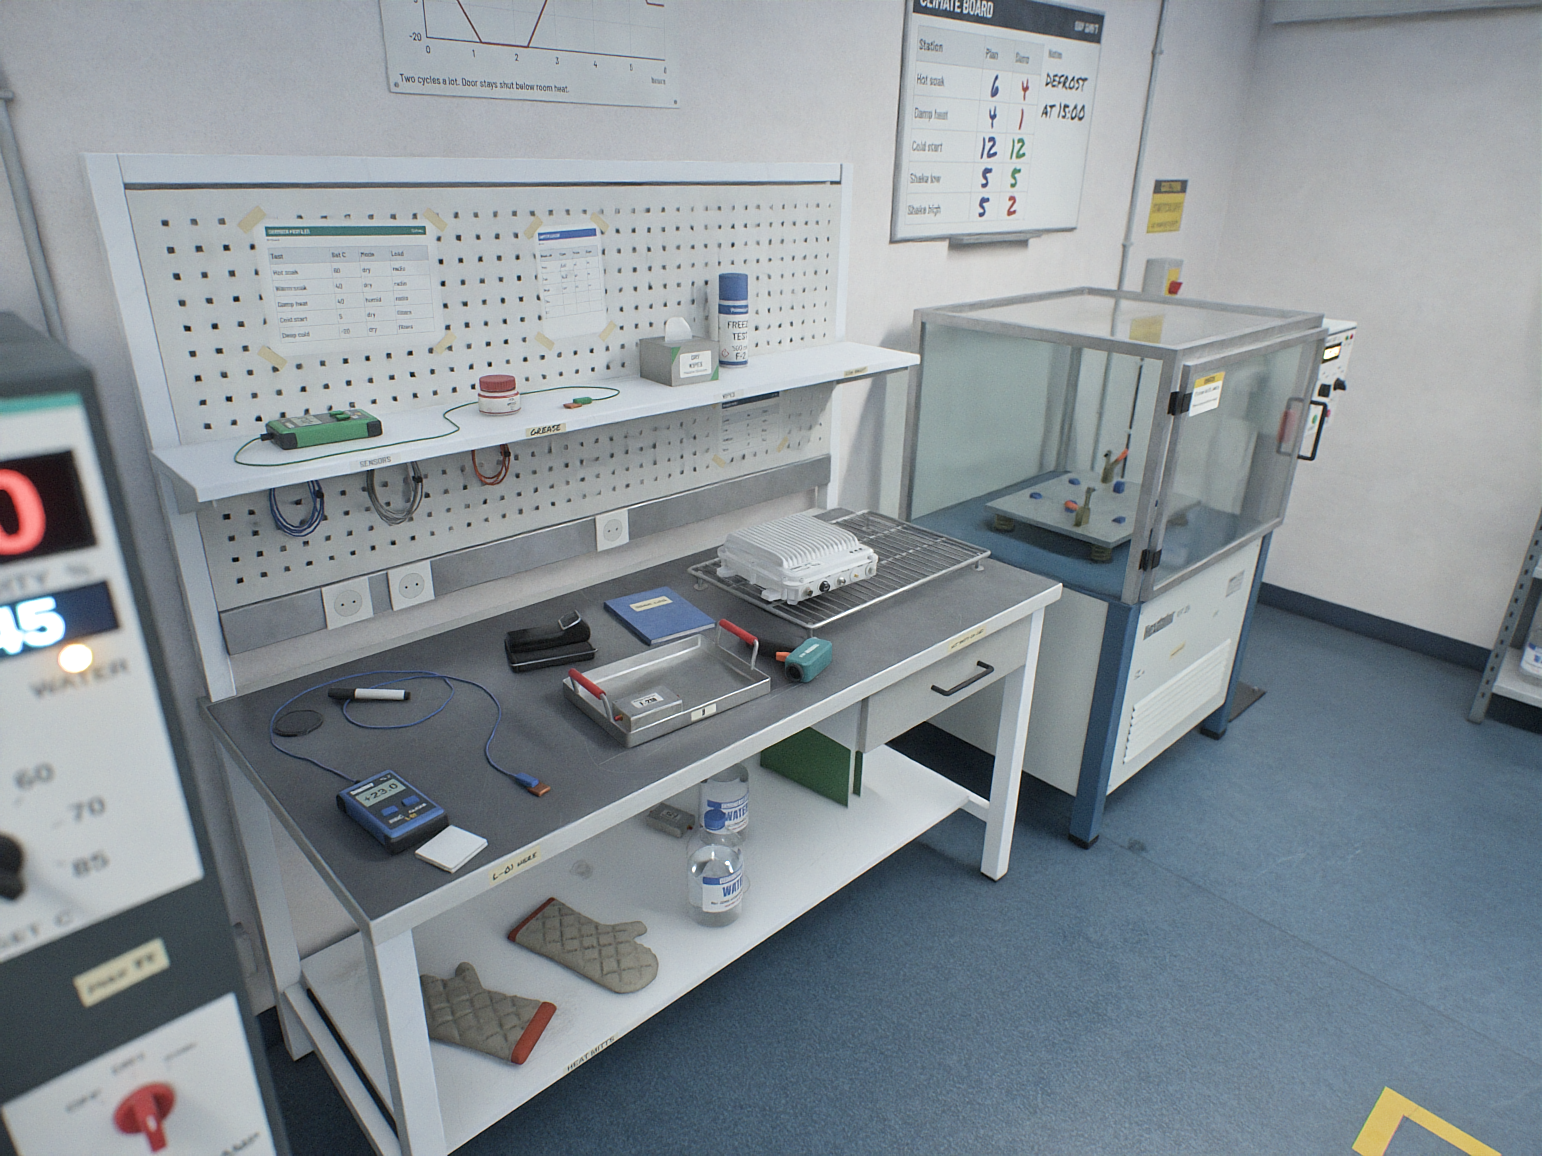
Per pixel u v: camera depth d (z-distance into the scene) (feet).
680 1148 6.069
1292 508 13.141
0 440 1.743
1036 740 8.893
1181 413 7.190
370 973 4.310
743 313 6.942
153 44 4.631
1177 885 8.365
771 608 6.454
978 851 8.725
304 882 6.495
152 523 5.235
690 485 7.489
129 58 4.586
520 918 6.853
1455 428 11.562
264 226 4.966
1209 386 7.473
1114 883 8.373
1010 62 8.869
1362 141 11.510
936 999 7.182
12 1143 2.129
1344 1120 6.334
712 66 6.784
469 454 6.136
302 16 5.014
